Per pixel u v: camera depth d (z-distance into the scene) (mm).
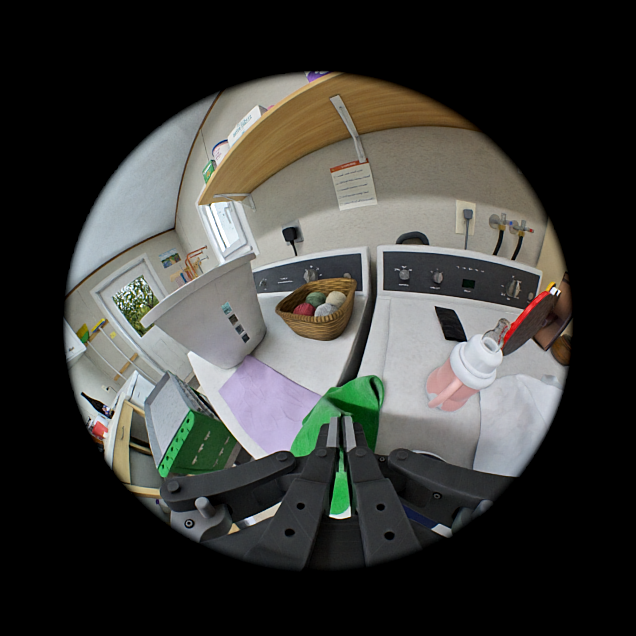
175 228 971
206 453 307
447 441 72
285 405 197
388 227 366
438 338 192
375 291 572
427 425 99
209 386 258
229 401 214
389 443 101
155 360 1047
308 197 397
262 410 194
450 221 231
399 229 351
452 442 67
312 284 416
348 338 296
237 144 116
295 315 260
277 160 253
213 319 215
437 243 307
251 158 197
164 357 1189
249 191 421
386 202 306
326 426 73
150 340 993
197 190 479
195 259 1216
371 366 223
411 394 140
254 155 187
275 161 256
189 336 182
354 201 349
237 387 244
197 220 717
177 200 588
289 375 251
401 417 121
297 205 438
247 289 282
